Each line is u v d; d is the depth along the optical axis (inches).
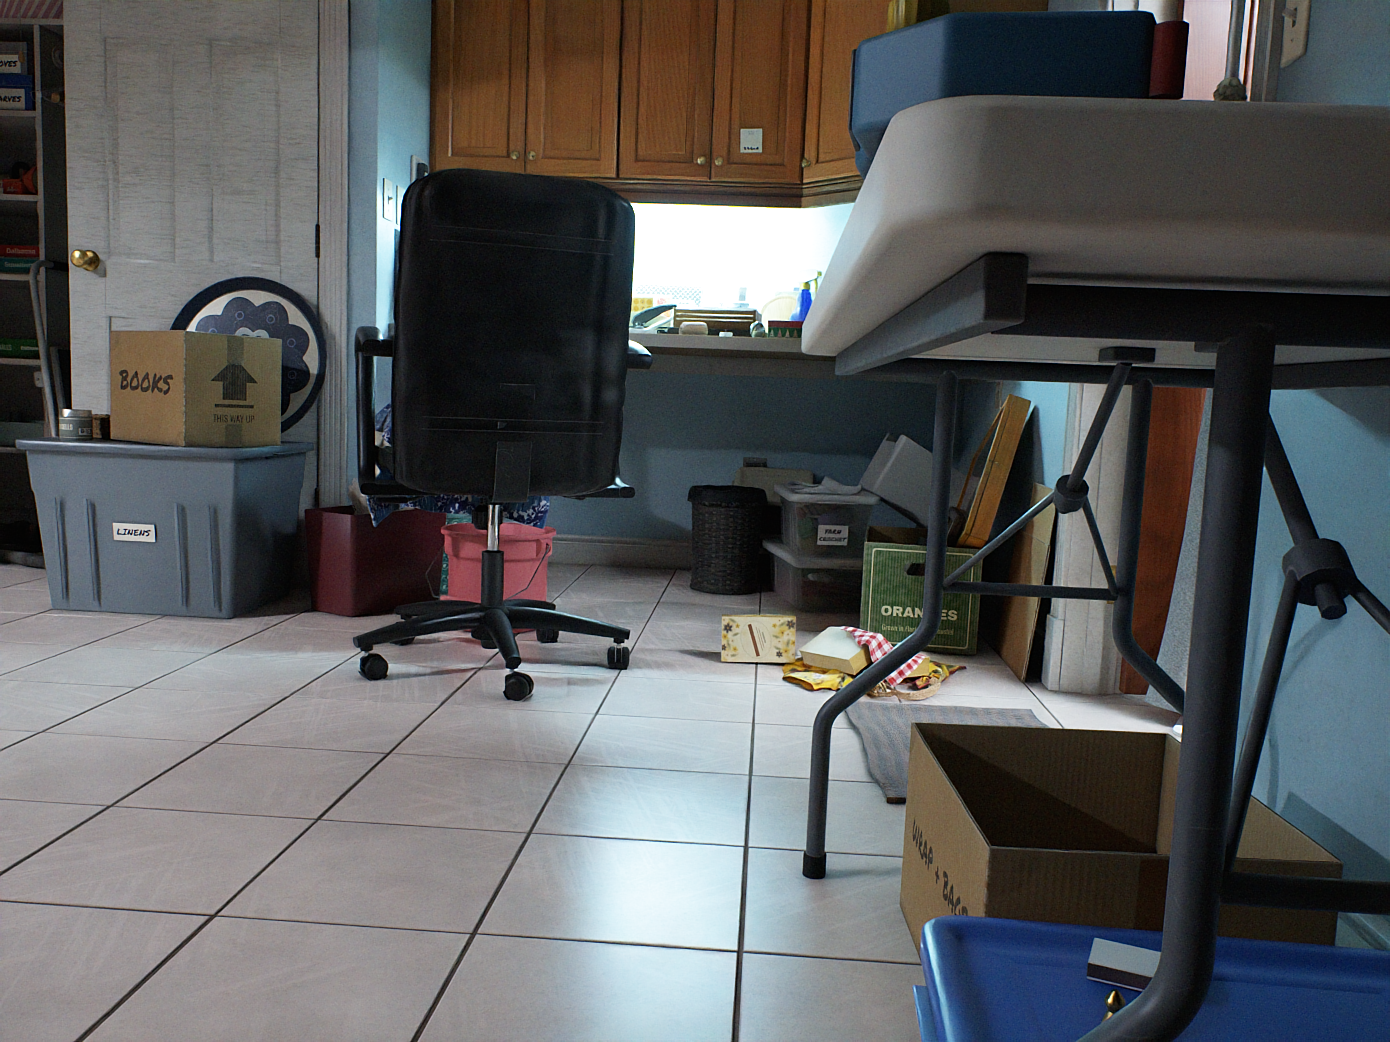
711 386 161.96
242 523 117.55
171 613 118.15
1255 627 62.28
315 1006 45.78
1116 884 40.53
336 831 63.66
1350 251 16.65
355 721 84.34
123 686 91.25
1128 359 42.92
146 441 117.79
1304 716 56.23
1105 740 55.93
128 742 77.41
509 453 91.29
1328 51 57.07
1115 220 15.52
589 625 102.15
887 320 34.42
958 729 55.92
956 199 15.64
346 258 131.00
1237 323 20.75
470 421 89.67
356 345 99.39
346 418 133.32
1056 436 107.48
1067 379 56.41
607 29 144.88
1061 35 16.45
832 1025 45.97
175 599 117.82
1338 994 33.94
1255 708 25.08
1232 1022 32.12
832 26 140.51
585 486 95.18
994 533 134.31
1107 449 98.97
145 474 115.32
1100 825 56.42
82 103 131.54
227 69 130.17
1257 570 62.38
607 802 69.85
